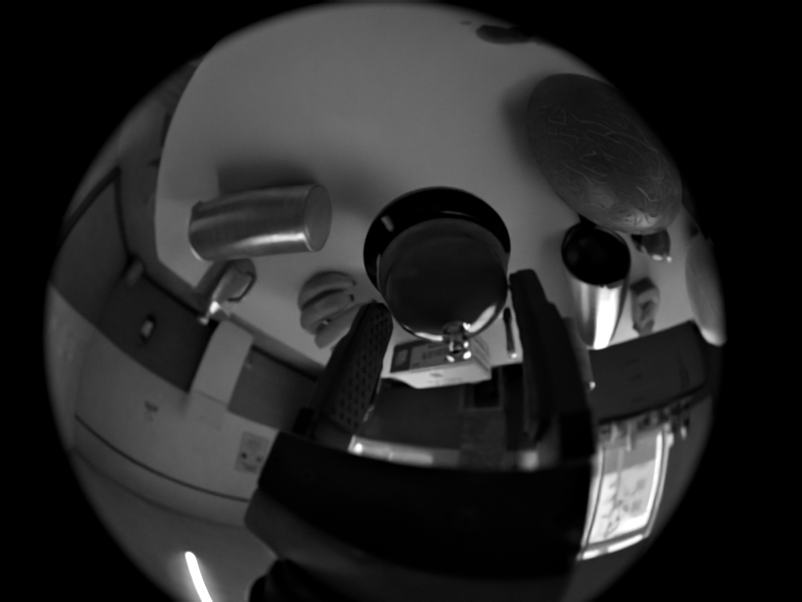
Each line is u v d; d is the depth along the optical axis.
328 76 0.078
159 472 1.348
